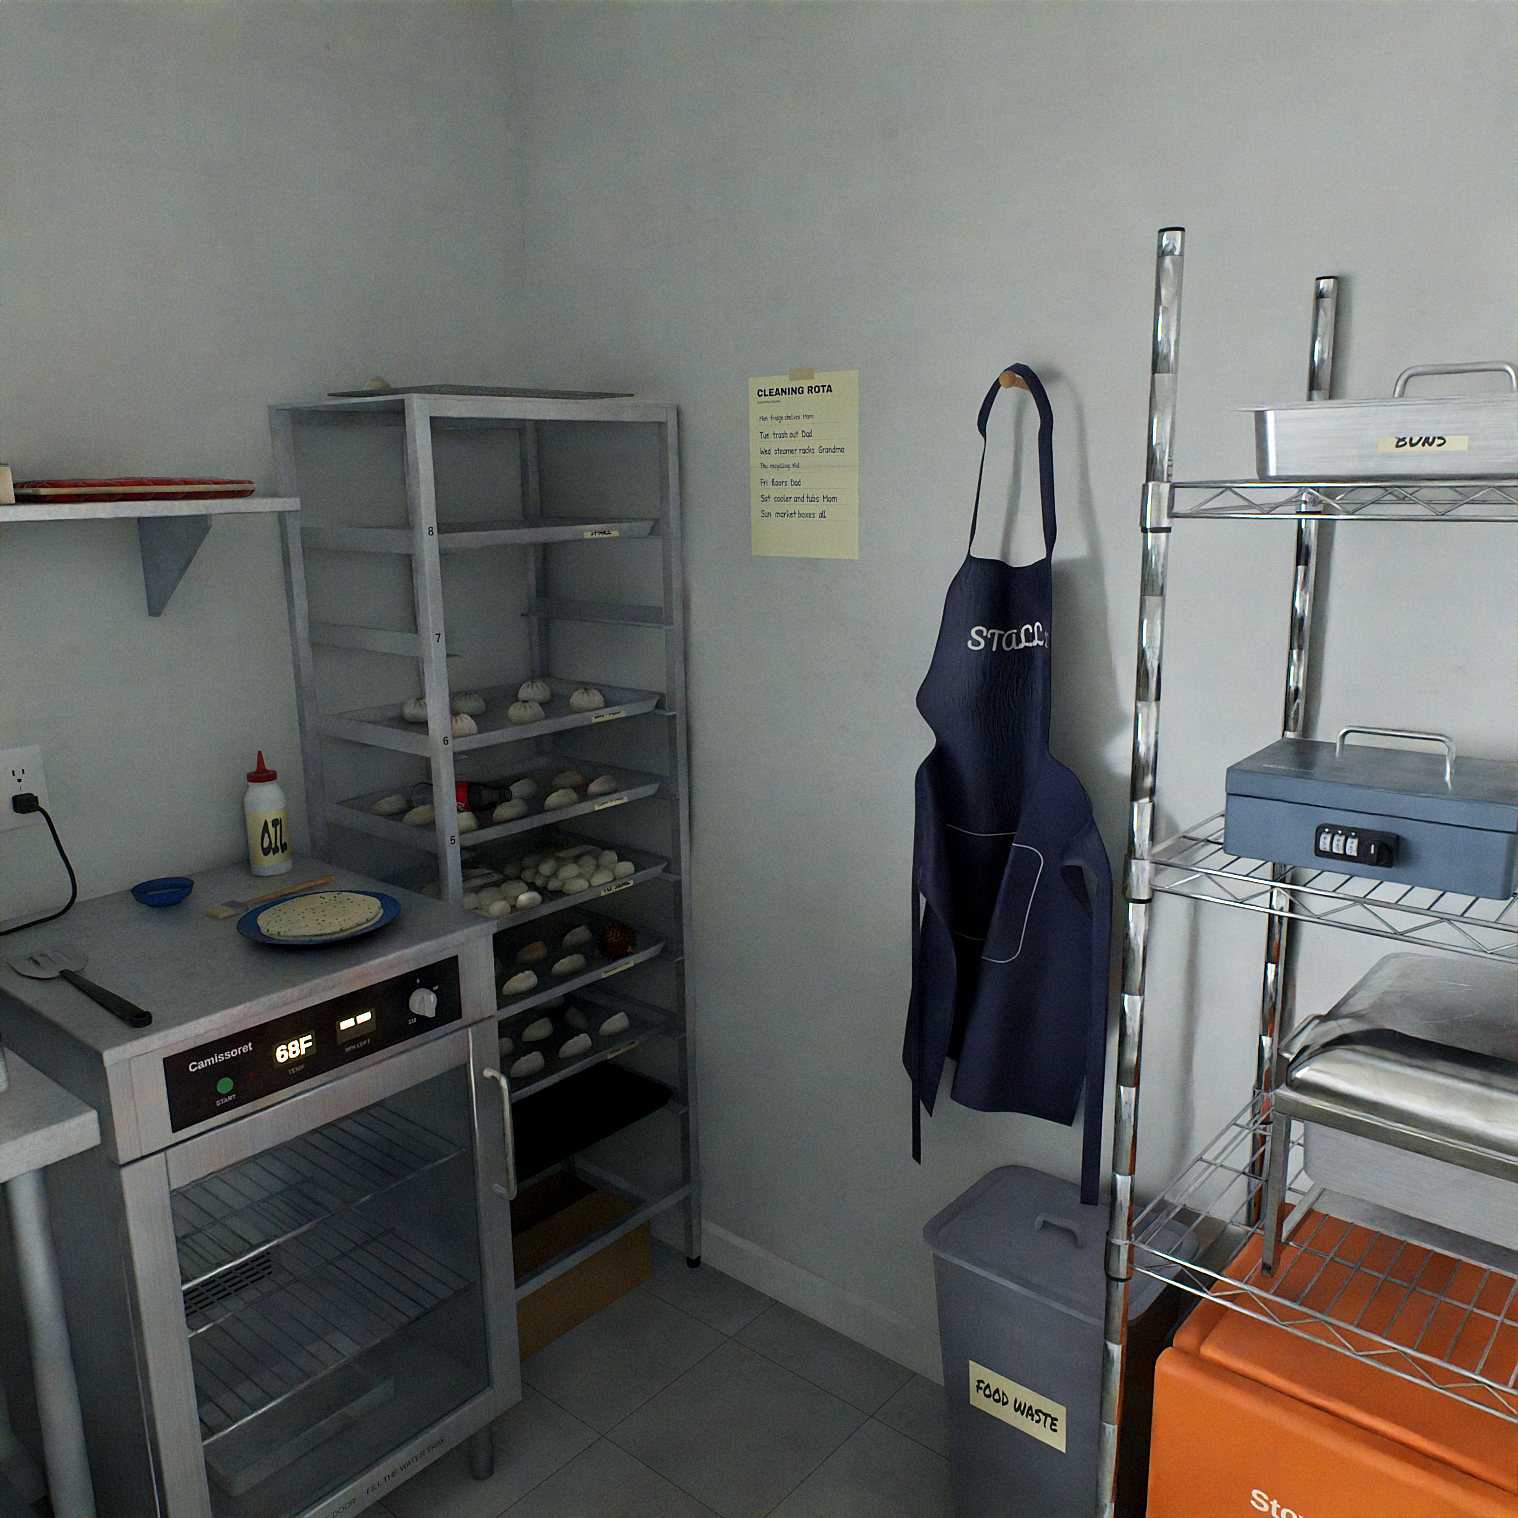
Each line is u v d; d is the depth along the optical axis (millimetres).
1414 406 1088
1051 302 1694
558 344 2314
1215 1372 1332
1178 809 1704
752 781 2195
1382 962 1416
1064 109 1636
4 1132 1268
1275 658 1587
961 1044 1861
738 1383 2156
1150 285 1605
